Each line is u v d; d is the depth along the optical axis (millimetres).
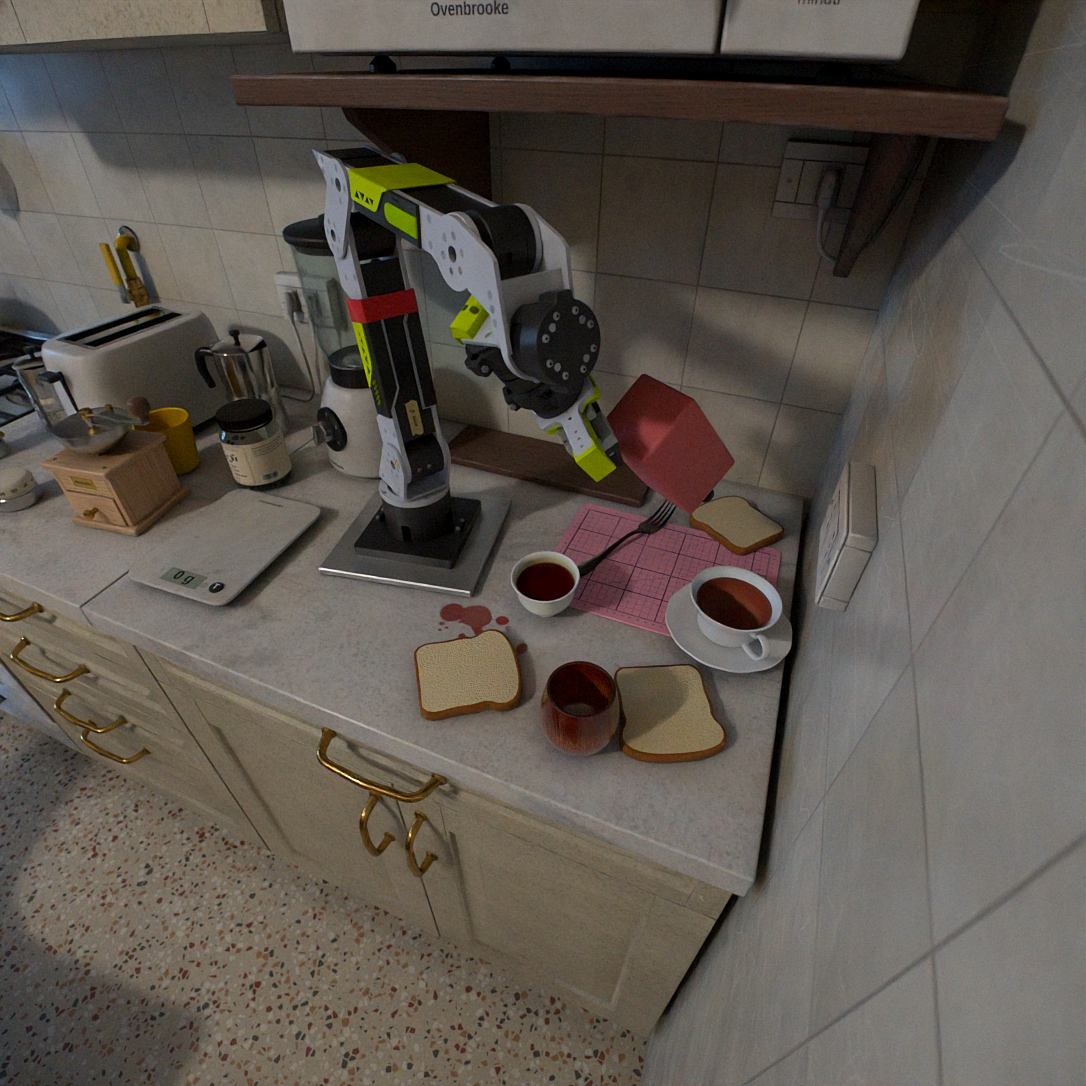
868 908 282
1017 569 229
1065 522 204
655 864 628
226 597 745
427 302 1009
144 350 966
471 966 1214
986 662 235
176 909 1285
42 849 1374
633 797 569
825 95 358
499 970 1209
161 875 1338
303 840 1120
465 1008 1158
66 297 1362
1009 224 339
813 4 345
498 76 421
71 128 1071
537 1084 1069
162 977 1185
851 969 281
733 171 732
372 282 637
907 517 399
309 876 1345
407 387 703
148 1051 1091
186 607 756
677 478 604
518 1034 1127
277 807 1054
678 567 820
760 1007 421
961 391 353
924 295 519
